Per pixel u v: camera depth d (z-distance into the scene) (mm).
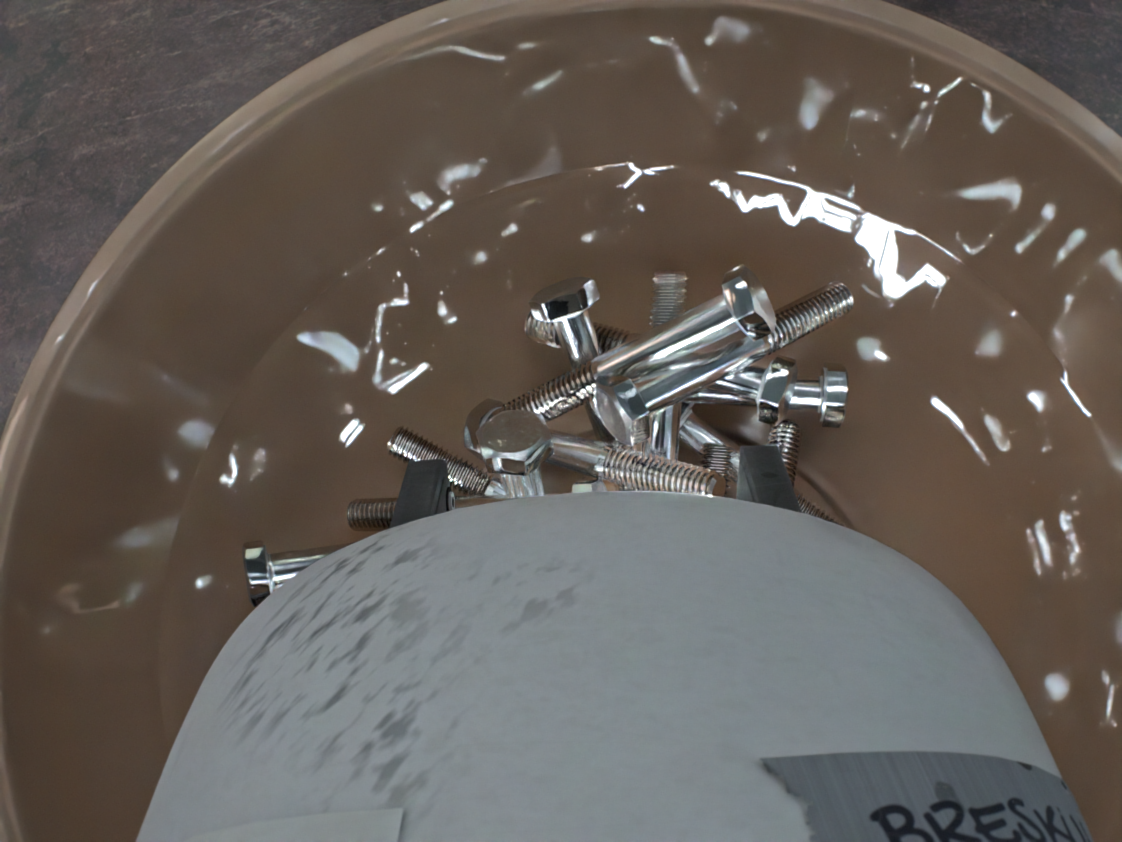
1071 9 180
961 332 135
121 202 196
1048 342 125
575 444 135
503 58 118
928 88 109
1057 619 130
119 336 115
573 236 148
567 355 136
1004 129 107
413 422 157
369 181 129
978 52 103
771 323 117
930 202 125
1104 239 106
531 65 120
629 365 126
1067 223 109
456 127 127
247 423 141
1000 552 139
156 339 121
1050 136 102
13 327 194
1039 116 101
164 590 133
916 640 52
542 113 128
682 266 151
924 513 146
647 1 110
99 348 113
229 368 135
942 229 127
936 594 60
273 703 51
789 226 141
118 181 198
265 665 55
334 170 124
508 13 112
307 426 148
